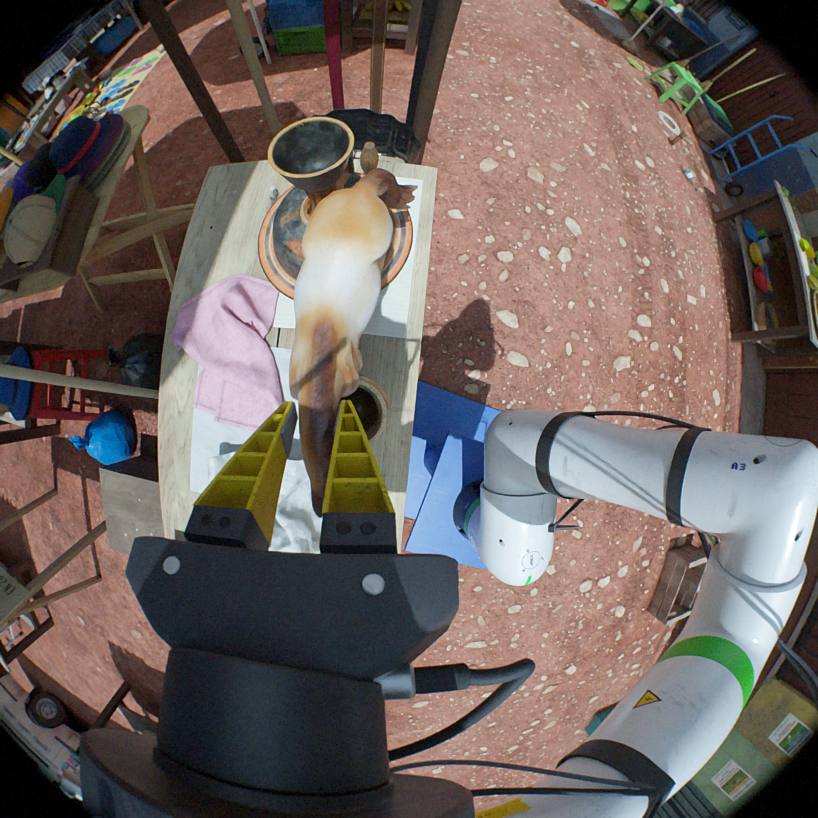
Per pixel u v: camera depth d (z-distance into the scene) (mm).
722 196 1481
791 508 128
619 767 87
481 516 548
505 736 1538
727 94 977
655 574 1546
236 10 247
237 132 1145
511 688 74
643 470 283
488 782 1599
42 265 358
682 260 1438
